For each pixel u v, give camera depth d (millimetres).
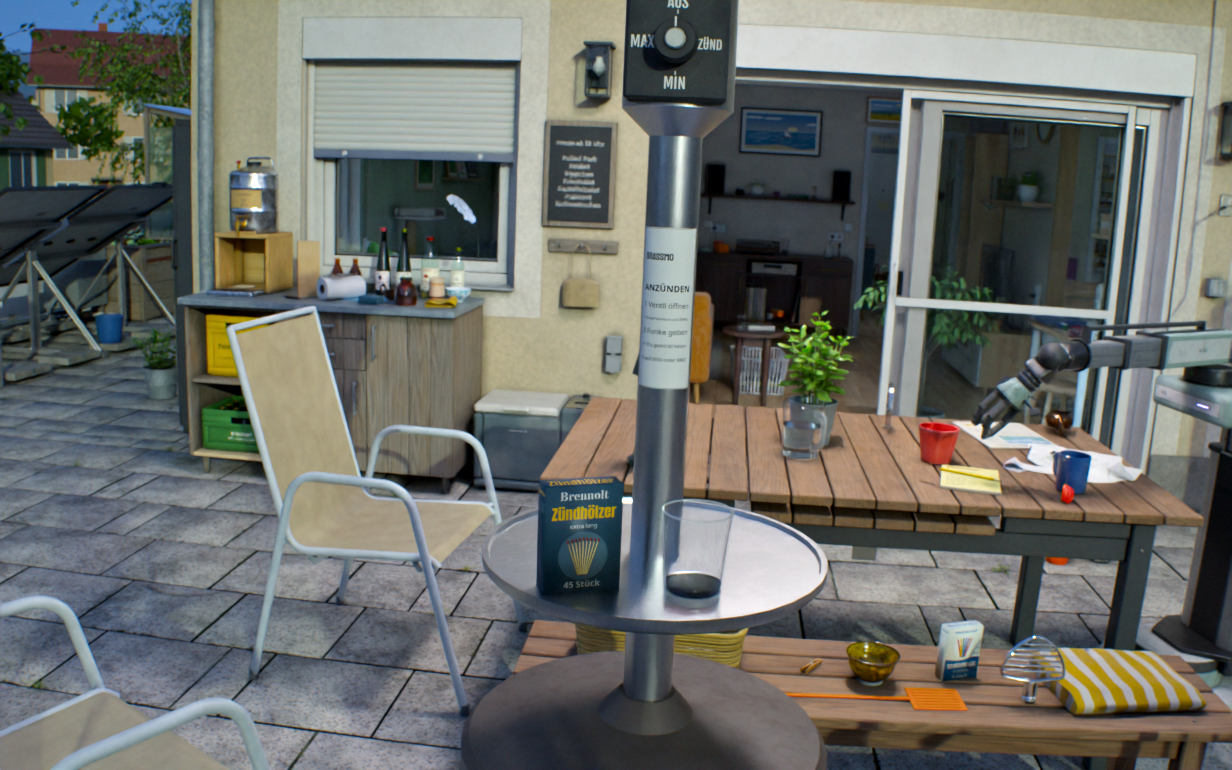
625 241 4845
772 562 1202
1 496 4251
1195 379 2790
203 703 1484
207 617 3230
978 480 2532
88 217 7699
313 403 3069
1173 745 1908
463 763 1196
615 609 1052
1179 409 2813
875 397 7277
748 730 1238
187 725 2573
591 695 1296
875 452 2807
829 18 4553
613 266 4874
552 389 5017
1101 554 2410
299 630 3189
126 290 9276
